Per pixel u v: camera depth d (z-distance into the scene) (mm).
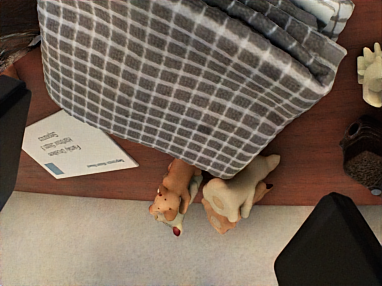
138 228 465
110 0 150
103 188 513
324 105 243
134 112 219
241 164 234
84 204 571
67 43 188
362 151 213
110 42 180
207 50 155
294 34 150
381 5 169
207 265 369
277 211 375
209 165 247
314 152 286
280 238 348
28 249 559
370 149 210
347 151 230
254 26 144
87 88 216
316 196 334
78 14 172
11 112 59
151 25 156
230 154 229
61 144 443
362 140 219
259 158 295
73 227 540
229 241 378
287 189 343
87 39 182
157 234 440
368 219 309
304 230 88
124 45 177
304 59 142
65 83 220
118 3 150
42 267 505
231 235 383
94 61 193
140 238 450
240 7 141
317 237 82
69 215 570
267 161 296
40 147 478
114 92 208
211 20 138
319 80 143
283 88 152
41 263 513
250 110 194
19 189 713
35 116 418
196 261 380
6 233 637
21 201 699
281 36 142
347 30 191
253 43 139
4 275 539
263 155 315
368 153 209
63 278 464
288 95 154
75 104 235
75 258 483
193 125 215
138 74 190
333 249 74
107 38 178
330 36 179
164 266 397
